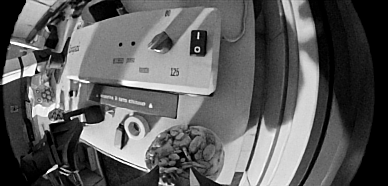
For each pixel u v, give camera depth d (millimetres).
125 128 262
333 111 64
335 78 64
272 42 210
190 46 152
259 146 224
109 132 296
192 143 153
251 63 225
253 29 220
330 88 73
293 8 123
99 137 307
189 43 158
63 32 345
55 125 169
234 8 224
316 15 78
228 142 240
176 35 160
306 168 81
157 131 267
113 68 182
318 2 67
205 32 144
